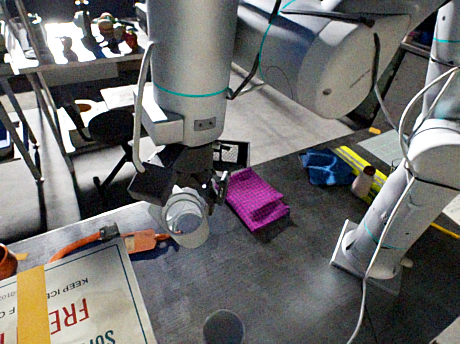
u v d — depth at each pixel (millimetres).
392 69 2590
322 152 1163
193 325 649
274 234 852
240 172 1002
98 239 801
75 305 526
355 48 241
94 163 2342
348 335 653
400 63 2587
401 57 2536
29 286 546
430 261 816
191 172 416
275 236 846
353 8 257
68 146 2120
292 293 719
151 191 314
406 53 2451
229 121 2957
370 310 700
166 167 330
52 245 778
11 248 763
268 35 290
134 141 279
